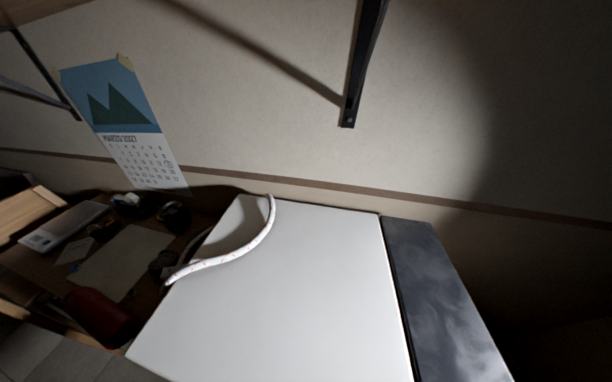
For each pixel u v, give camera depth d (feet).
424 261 0.778
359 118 0.847
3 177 2.605
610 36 0.443
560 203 0.836
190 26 0.732
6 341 2.557
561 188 0.786
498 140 0.736
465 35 0.550
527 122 0.659
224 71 0.841
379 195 1.127
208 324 0.585
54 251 1.336
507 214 0.969
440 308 0.611
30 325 2.784
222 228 0.961
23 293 1.705
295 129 0.970
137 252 1.345
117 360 2.499
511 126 0.686
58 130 1.484
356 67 0.698
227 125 1.050
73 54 0.936
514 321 1.846
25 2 0.639
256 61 0.781
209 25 0.717
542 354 1.779
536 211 0.905
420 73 0.662
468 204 0.997
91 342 2.150
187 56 0.825
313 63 0.736
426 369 0.474
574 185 0.759
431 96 0.703
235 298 0.662
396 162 0.949
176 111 1.061
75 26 0.822
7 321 2.801
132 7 0.719
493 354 0.488
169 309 0.619
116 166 1.639
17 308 1.519
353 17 0.600
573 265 1.087
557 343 1.674
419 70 0.656
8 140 1.884
